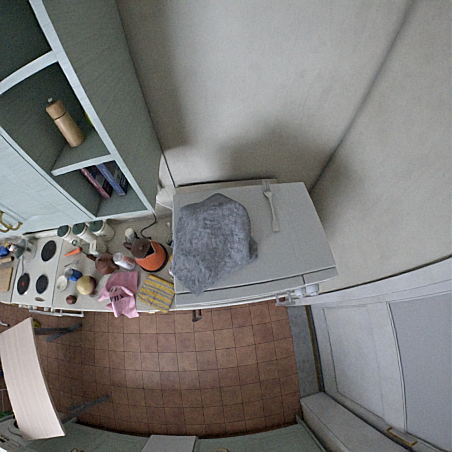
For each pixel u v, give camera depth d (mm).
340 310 1194
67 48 135
